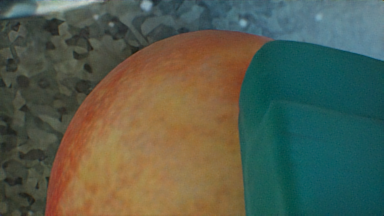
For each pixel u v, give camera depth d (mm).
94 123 131
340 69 110
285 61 108
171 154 119
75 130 136
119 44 184
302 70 106
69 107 192
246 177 92
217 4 179
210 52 131
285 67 106
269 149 84
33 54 187
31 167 199
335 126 87
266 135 87
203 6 179
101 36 184
